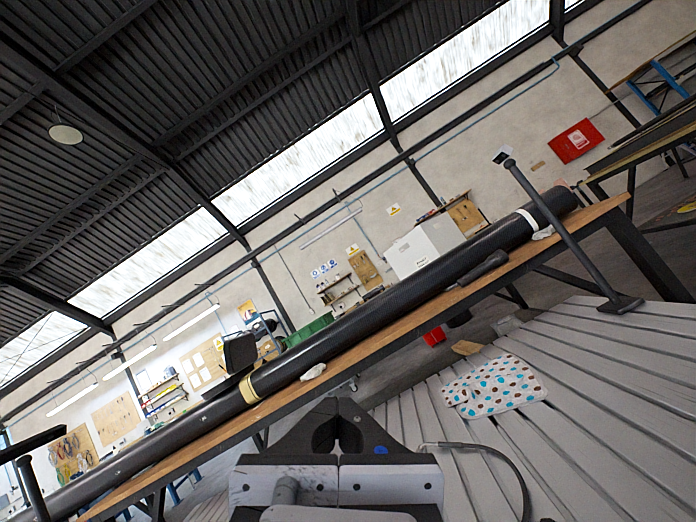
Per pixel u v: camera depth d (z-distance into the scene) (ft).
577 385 1.383
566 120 16.746
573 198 3.376
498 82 17.634
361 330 3.614
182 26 11.374
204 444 3.289
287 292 18.362
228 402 3.787
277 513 0.247
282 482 0.290
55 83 10.068
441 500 0.309
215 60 12.947
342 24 14.240
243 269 19.021
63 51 10.359
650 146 5.501
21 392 20.865
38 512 1.797
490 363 2.096
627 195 2.831
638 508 0.789
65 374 19.927
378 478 0.304
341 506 0.301
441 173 17.599
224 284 18.955
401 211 17.744
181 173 15.869
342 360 3.278
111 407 19.451
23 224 14.635
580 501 0.896
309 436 0.410
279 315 18.284
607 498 0.888
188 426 3.841
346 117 17.431
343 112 17.202
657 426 0.971
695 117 4.656
